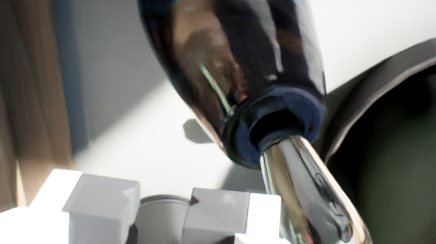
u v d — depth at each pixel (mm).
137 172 400
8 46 325
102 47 354
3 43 324
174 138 392
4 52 326
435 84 382
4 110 324
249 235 131
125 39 355
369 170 384
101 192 140
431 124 364
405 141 368
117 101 373
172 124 387
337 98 399
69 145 361
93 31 349
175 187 411
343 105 395
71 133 378
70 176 145
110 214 134
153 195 410
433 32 387
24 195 369
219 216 136
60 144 359
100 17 346
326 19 370
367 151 391
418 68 368
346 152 417
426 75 390
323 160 403
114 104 373
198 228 132
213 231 132
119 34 352
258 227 134
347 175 426
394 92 394
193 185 413
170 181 408
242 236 131
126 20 349
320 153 415
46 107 346
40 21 322
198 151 400
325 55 382
